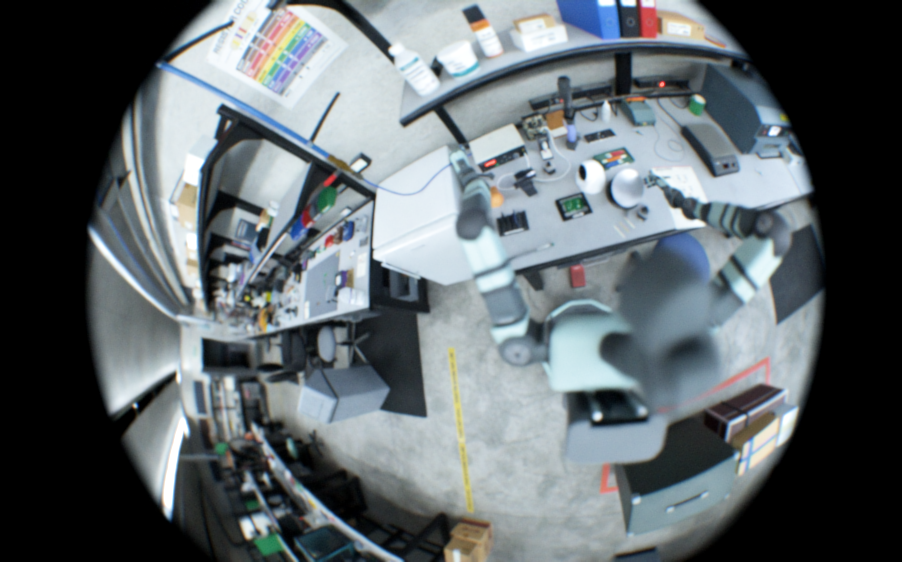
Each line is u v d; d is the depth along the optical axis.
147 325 0.876
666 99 0.482
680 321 0.091
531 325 0.481
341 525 0.942
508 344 0.462
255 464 1.915
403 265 1.270
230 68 0.265
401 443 1.715
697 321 0.086
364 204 1.335
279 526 0.770
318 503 1.137
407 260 1.206
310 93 0.616
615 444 0.223
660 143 0.522
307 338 2.758
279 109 0.619
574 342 0.380
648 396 0.104
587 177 0.614
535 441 1.203
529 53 0.325
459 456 1.430
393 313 2.056
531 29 0.269
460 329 1.682
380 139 1.018
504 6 0.356
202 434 2.272
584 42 0.252
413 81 0.413
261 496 1.043
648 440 0.194
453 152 0.699
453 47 0.338
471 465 1.362
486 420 1.414
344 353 2.351
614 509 0.708
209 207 0.720
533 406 1.284
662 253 0.114
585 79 0.650
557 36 0.270
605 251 0.622
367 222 1.281
